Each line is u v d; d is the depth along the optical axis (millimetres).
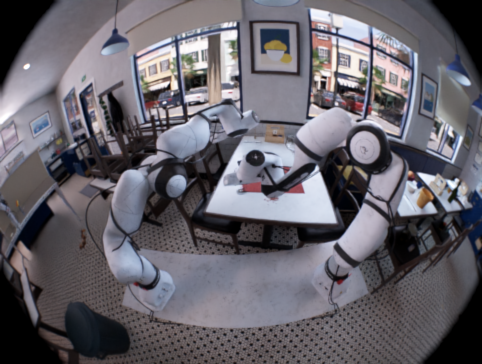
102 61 1197
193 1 772
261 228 1519
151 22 910
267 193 557
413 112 939
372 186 290
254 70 1262
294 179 466
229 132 635
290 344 573
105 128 2021
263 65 1214
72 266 784
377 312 550
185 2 762
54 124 1844
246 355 528
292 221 692
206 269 636
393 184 227
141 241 1338
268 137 1458
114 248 313
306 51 1039
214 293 535
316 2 623
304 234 933
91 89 1549
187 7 823
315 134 362
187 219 1055
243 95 1456
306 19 807
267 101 1450
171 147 396
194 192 2028
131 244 388
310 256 662
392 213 227
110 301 687
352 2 451
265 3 532
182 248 1321
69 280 612
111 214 302
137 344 440
